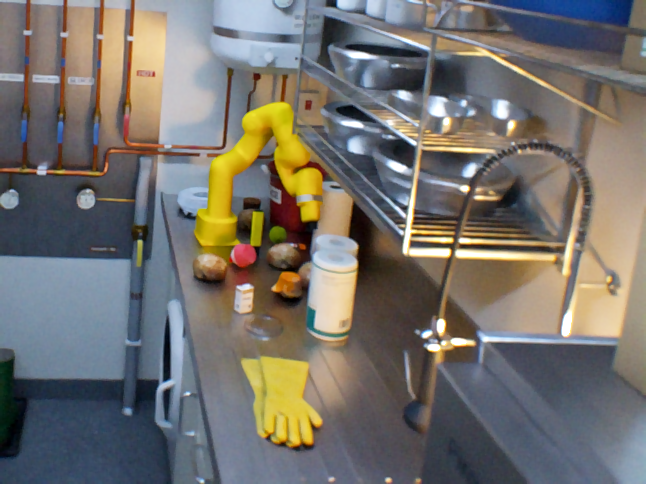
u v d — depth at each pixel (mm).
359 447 1504
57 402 3082
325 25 2843
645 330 537
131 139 2882
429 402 1272
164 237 2981
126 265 2995
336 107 2036
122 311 3036
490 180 1437
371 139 1842
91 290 3008
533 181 1509
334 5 2829
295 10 2431
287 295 2097
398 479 1422
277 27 2432
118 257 2981
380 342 1912
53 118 2844
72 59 2801
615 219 1271
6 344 3032
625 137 1257
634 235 1226
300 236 2580
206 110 2882
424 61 1790
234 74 2860
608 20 963
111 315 3037
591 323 1320
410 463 1468
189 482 1951
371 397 1669
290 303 2088
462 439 554
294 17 2434
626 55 860
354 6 1965
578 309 1356
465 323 1725
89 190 2865
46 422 2954
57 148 2870
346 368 1782
